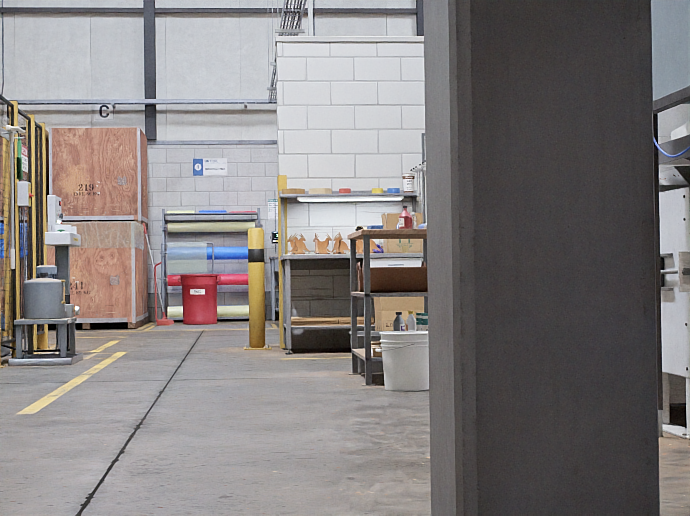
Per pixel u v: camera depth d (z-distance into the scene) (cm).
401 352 687.5
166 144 1878.5
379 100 1120.0
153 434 511.6
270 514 334.8
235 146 1887.7
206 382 764.9
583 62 61.6
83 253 1605.5
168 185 1879.0
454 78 61.6
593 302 61.5
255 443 479.2
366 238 725.5
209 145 1884.6
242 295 1885.8
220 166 1885.1
